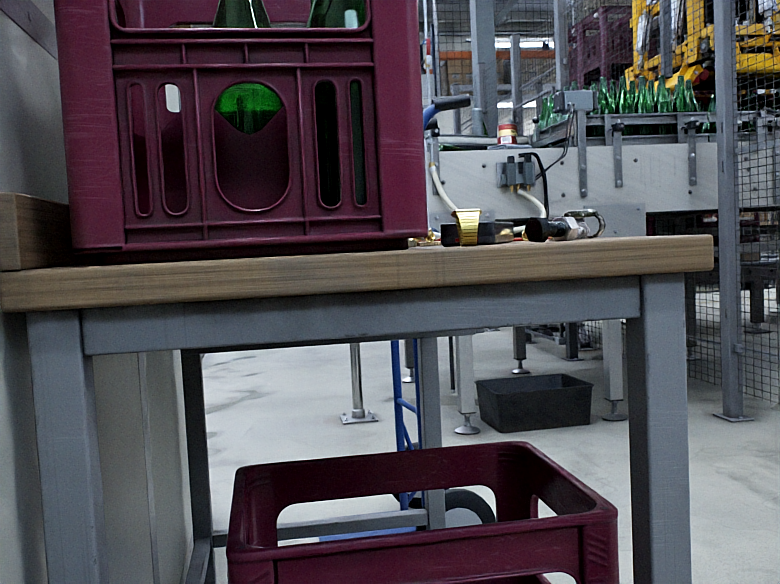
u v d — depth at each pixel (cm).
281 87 64.3
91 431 62.8
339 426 339.5
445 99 183.5
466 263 64.0
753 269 557.0
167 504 145.3
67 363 60.9
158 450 138.2
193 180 63.5
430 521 173.6
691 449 277.7
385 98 64.8
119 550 100.0
